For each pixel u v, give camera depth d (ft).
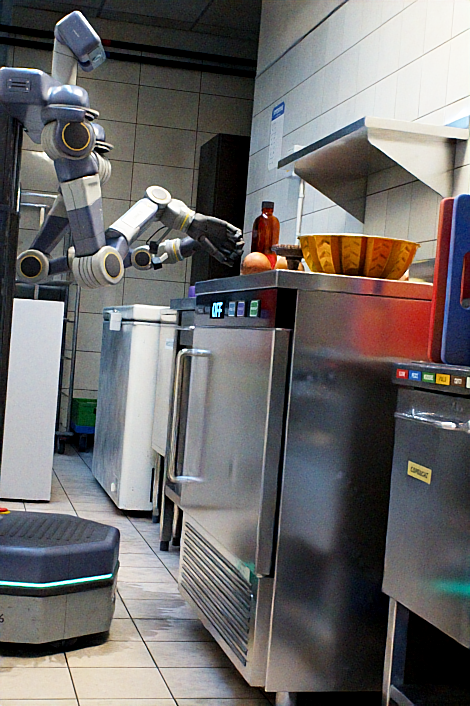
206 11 21.095
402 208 11.142
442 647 6.998
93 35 8.233
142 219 8.339
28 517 9.046
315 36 14.589
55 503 14.647
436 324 6.212
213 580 7.815
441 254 6.201
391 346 6.828
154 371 13.892
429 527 5.788
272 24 16.937
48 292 22.086
